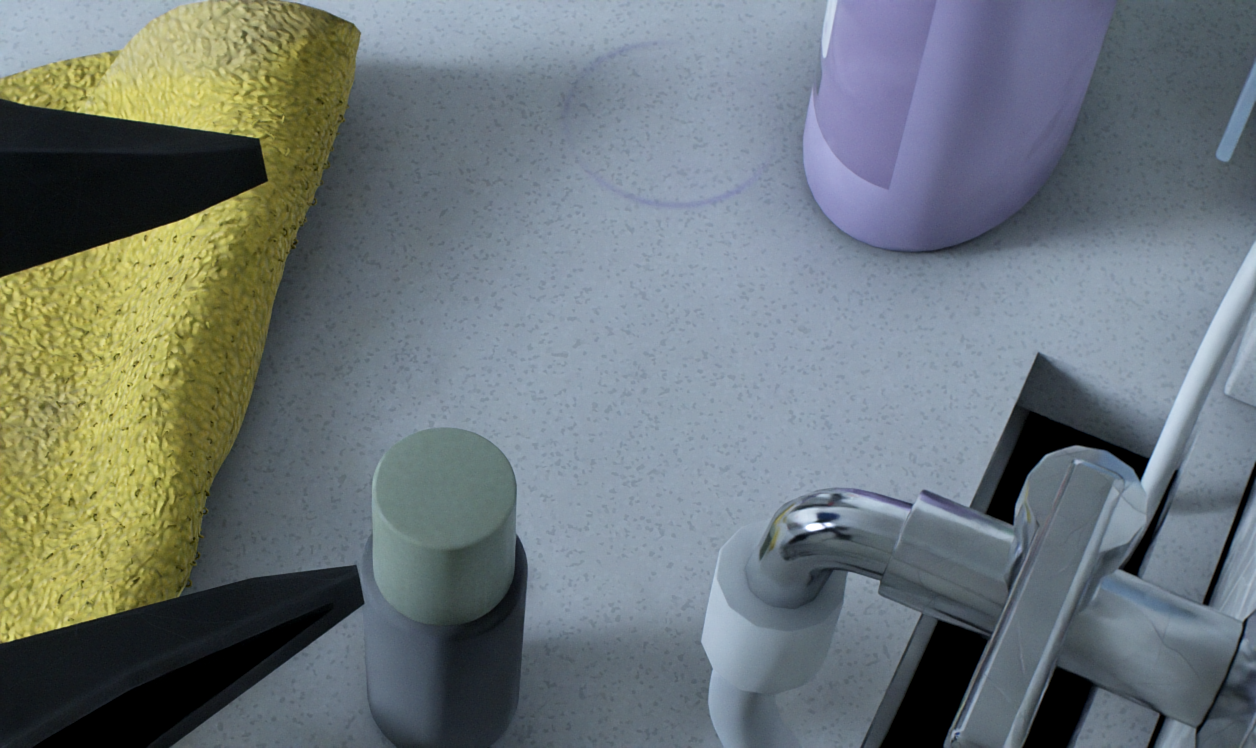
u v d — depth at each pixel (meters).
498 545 0.552
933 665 1.375
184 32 0.704
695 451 0.687
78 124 0.392
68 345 0.704
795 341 0.705
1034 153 0.694
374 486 0.551
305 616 0.359
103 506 0.665
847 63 0.664
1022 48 0.637
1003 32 0.628
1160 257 0.719
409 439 0.557
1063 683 1.375
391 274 0.719
